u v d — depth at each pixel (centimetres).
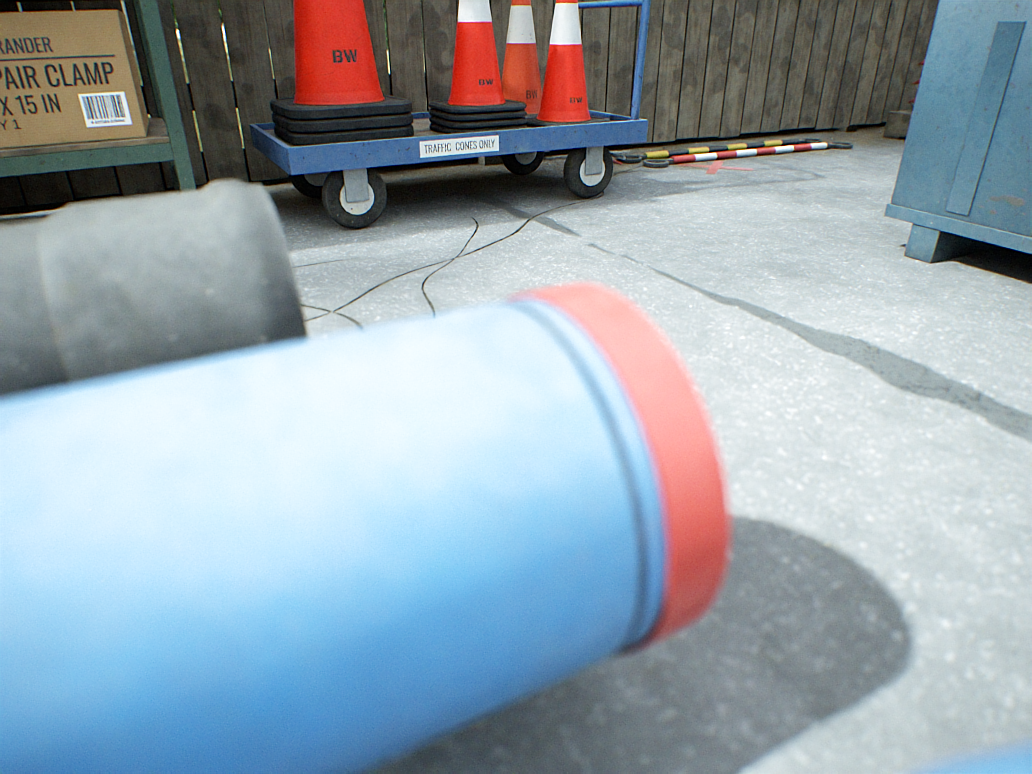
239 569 31.1
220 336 68.2
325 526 33.0
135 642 29.0
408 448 35.9
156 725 29.3
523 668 39.3
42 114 162.9
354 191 196.9
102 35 161.3
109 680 28.4
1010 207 153.5
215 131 236.2
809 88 359.4
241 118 238.4
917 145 169.3
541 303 47.7
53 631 27.9
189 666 29.7
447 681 36.4
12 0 185.9
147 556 30.0
